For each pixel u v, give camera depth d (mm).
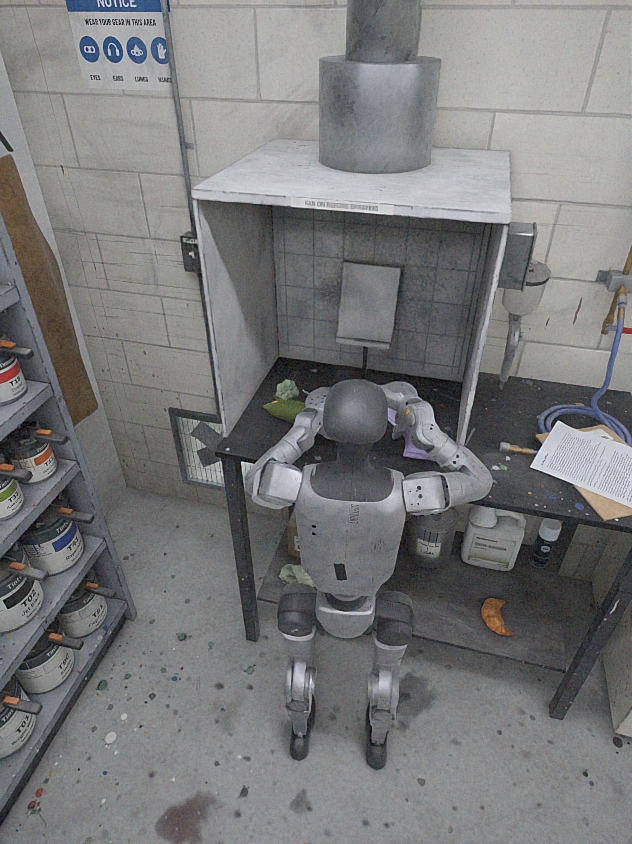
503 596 1891
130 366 2163
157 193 1709
